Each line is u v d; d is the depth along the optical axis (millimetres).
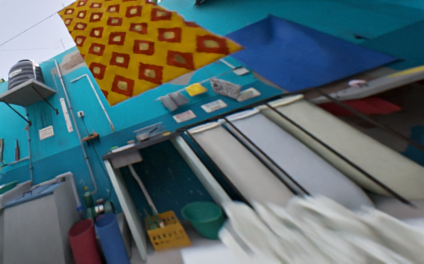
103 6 618
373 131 1118
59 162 1973
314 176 954
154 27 434
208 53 332
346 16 1553
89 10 625
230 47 316
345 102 1133
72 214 1411
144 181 1510
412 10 1377
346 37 1465
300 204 145
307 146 1114
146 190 1467
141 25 463
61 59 3129
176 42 379
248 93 1540
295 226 142
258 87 1538
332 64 1369
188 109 1690
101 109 2135
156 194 1422
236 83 1635
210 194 1261
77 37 554
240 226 160
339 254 113
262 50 1698
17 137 2492
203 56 332
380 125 932
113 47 462
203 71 1842
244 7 2071
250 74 1626
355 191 871
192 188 1345
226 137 1232
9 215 1397
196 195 1313
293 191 1048
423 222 133
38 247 1176
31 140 2344
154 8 464
